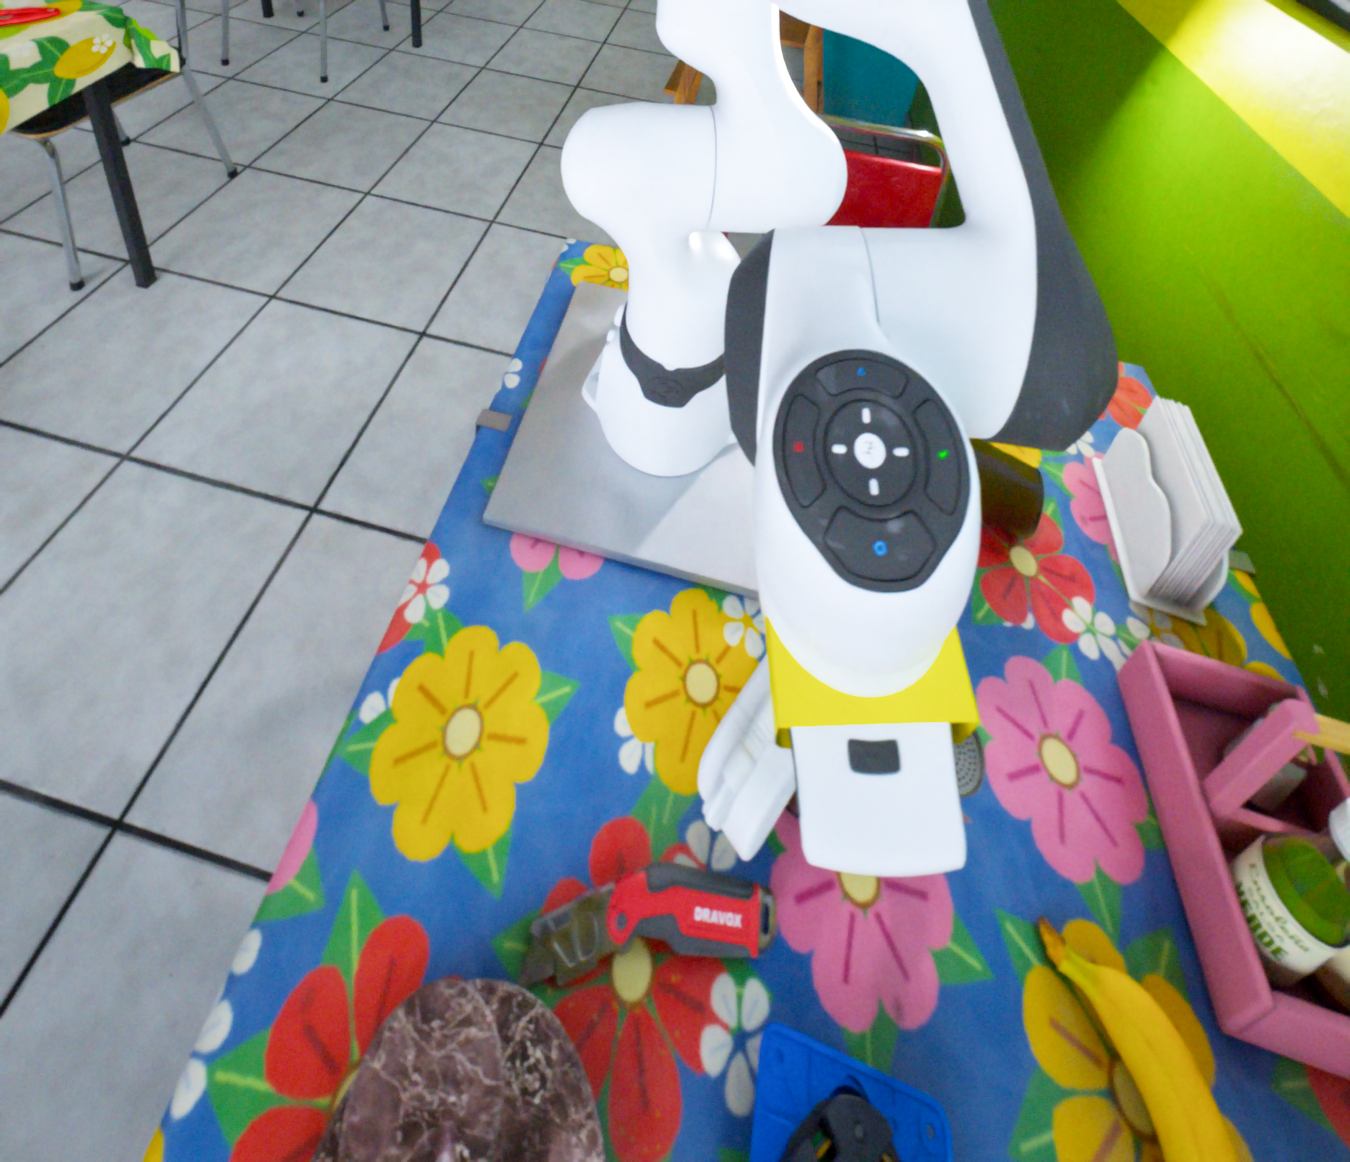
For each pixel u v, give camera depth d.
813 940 0.445
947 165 1.197
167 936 0.844
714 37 0.569
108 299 1.625
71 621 1.098
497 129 2.415
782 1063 0.390
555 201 2.118
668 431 0.674
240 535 1.231
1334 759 0.512
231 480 1.309
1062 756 0.541
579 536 0.628
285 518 1.263
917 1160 0.369
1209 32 1.027
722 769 0.307
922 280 0.320
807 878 0.468
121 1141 0.727
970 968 0.443
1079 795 0.522
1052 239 0.325
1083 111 1.355
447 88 2.610
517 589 0.596
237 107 2.348
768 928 0.436
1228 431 0.854
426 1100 0.206
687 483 0.682
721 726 0.328
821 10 0.399
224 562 1.192
